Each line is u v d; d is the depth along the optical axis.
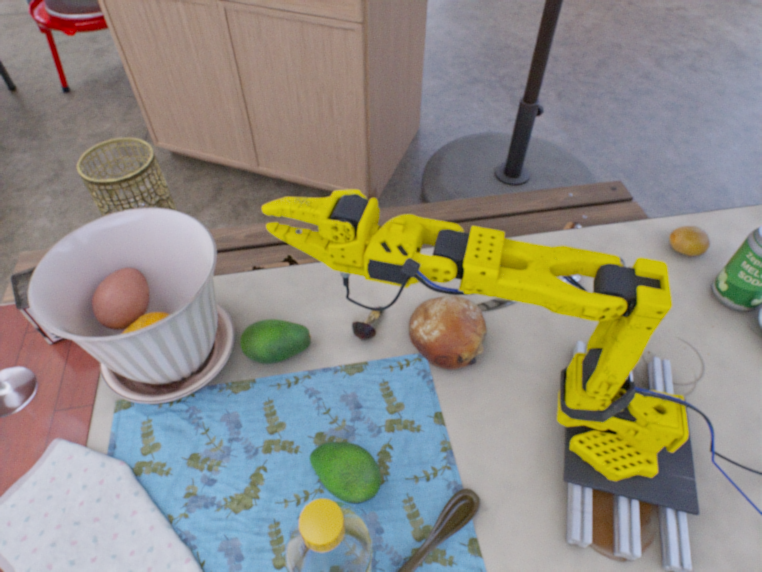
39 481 0.564
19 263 1.163
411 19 1.730
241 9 1.459
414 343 0.675
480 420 0.619
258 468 0.580
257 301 0.736
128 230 0.611
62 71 2.361
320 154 1.760
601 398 0.481
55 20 2.151
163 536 0.524
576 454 0.565
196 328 0.564
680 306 0.733
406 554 0.524
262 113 1.719
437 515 0.548
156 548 0.520
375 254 0.413
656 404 0.527
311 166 1.816
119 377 0.633
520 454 0.593
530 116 1.687
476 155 1.981
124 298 0.586
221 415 0.621
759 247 0.652
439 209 1.285
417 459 0.587
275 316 0.719
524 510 0.553
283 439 0.602
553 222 1.256
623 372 0.443
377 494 0.562
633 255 0.797
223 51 1.586
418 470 0.579
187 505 0.554
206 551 0.525
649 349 0.686
